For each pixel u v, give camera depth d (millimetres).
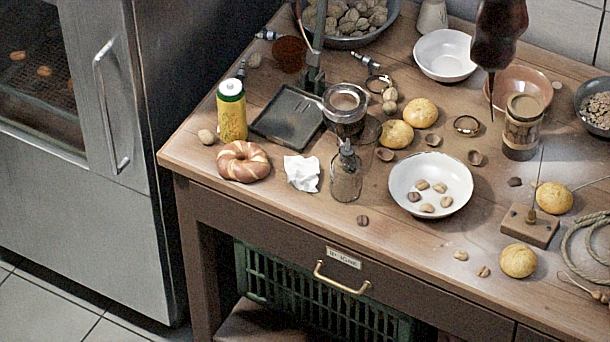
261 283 3436
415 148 2865
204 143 2865
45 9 3426
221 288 3683
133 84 2817
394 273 2715
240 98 2778
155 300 3403
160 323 3609
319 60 2888
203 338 3352
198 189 2872
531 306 2595
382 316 3174
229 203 2848
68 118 3169
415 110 2890
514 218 2701
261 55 3018
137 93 2845
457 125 2907
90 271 3475
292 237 2813
